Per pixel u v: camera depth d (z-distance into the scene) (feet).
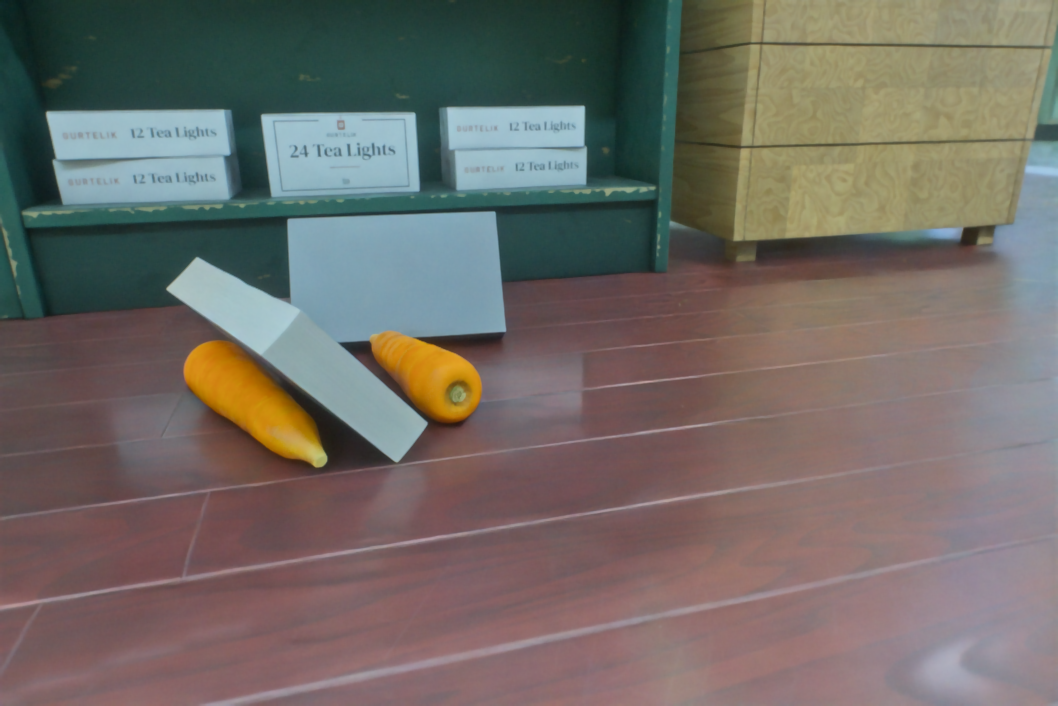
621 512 1.193
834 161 2.974
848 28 2.803
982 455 1.373
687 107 3.236
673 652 0.887
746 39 2.737
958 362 1.864
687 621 0.940
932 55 2.939
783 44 2.845
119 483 1.302
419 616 0.954
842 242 3.481
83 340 2.113
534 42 2.919
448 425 1.525
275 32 2.661
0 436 1.495
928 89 2.985
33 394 1.714
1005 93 3.092
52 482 1.308
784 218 2.997
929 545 1.096
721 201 3.028
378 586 1.015
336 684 0.843
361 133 2.512
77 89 2.553
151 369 1.872
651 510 1.198
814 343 2.023
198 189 2.422
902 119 2.997
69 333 2.181
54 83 2.529
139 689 0.839
